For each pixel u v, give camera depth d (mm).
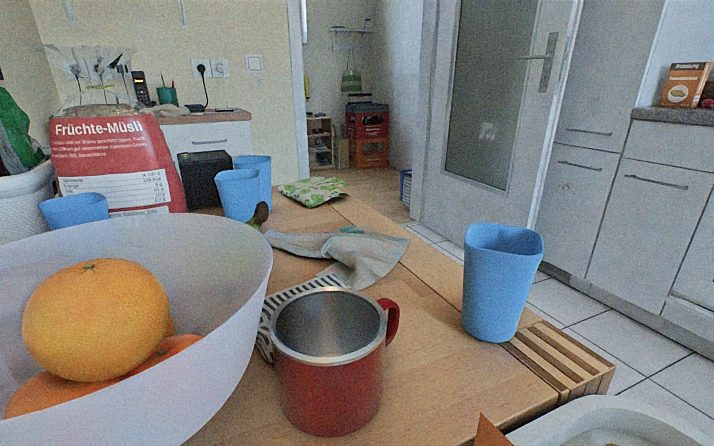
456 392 281
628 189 1400
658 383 1210
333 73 4042
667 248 1316
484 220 1955
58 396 203
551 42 1429
